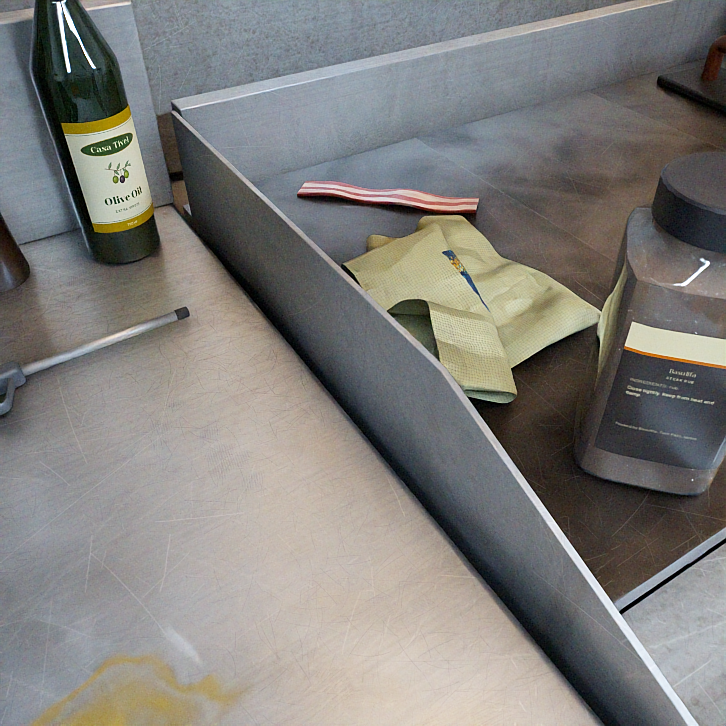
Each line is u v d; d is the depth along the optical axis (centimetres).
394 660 37.8
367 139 85.4
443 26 99.1
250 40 85.7
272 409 52.4
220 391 53.9
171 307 62.2
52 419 51.9
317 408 52.4
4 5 70.6
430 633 38.9
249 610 40.1
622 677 35.3
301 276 54.9
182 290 64.2
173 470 48.0
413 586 41.1
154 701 36.2
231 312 61.6
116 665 37.8
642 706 34.7
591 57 97.4
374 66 80.1
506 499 39.2
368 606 40.2
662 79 100.9
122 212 64.0
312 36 89.7
